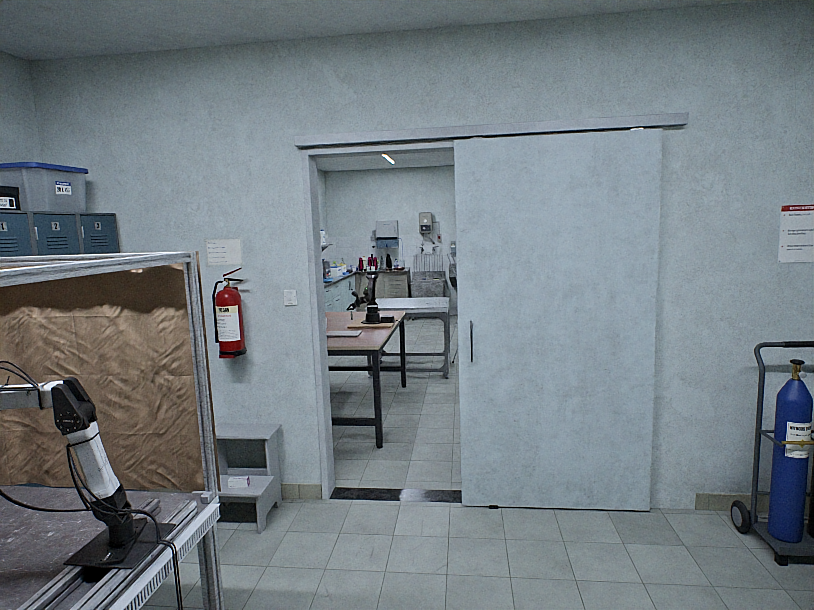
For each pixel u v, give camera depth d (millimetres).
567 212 2747
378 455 3794
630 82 2667
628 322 2792
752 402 2828
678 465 2925
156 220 3075
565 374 2873
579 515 2931
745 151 2652
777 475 2500
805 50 2555
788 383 2451
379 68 2802
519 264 2815
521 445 2961
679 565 2481
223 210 3018
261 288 3060
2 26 2520
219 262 3067
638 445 2883
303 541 2781
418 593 2357
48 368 1782
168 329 1698
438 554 2630
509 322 2867
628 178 2687
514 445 2966
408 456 3758
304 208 2961
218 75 2908
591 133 2676
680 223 2738
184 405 1732
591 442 2911
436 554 2631
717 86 2623
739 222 2704
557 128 2683
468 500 3047
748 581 2357
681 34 2608
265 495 2933
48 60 3010
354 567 2553
